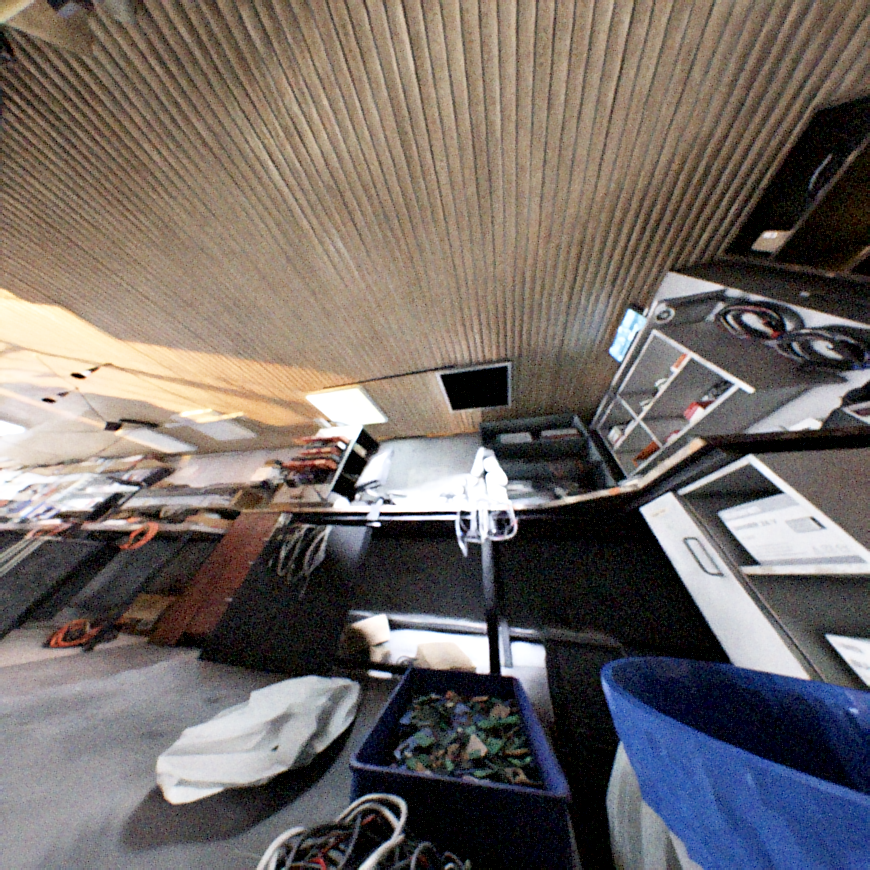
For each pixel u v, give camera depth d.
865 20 0.674
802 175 0.879
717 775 0.158
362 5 0.684
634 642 1.204
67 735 0.434
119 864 0.256
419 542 1.885
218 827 0.296
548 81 0.777
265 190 1.035
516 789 0.283
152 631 1.456
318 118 0.861
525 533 1.635
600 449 2.157
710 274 1.090
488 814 0.275
